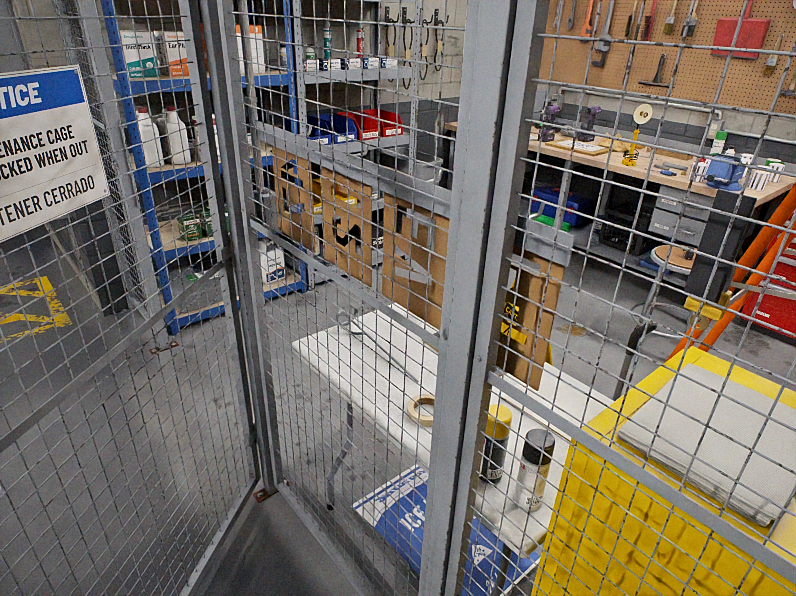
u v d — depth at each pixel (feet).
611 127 13.561
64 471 7.150
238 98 4.426
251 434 6.444
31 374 8.939
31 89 2.944
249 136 10.414
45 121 3.059
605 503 2.884
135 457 7.415
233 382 8.953
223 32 4.179
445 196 3.003
